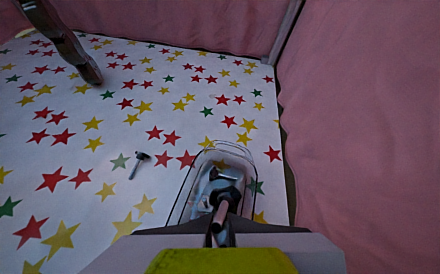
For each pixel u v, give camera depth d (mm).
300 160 307
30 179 293
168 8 516
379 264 137
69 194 283
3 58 502
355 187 185
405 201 132
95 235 250
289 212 527
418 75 133
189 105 438
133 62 541
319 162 259
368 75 181
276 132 403
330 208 212
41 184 289
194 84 494
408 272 117
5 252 231
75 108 402
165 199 289
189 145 361
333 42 268
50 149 331
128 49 589
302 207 278
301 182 303
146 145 353
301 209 278
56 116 383
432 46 124
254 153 361
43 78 460
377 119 168
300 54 406
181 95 460
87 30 631
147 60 555
